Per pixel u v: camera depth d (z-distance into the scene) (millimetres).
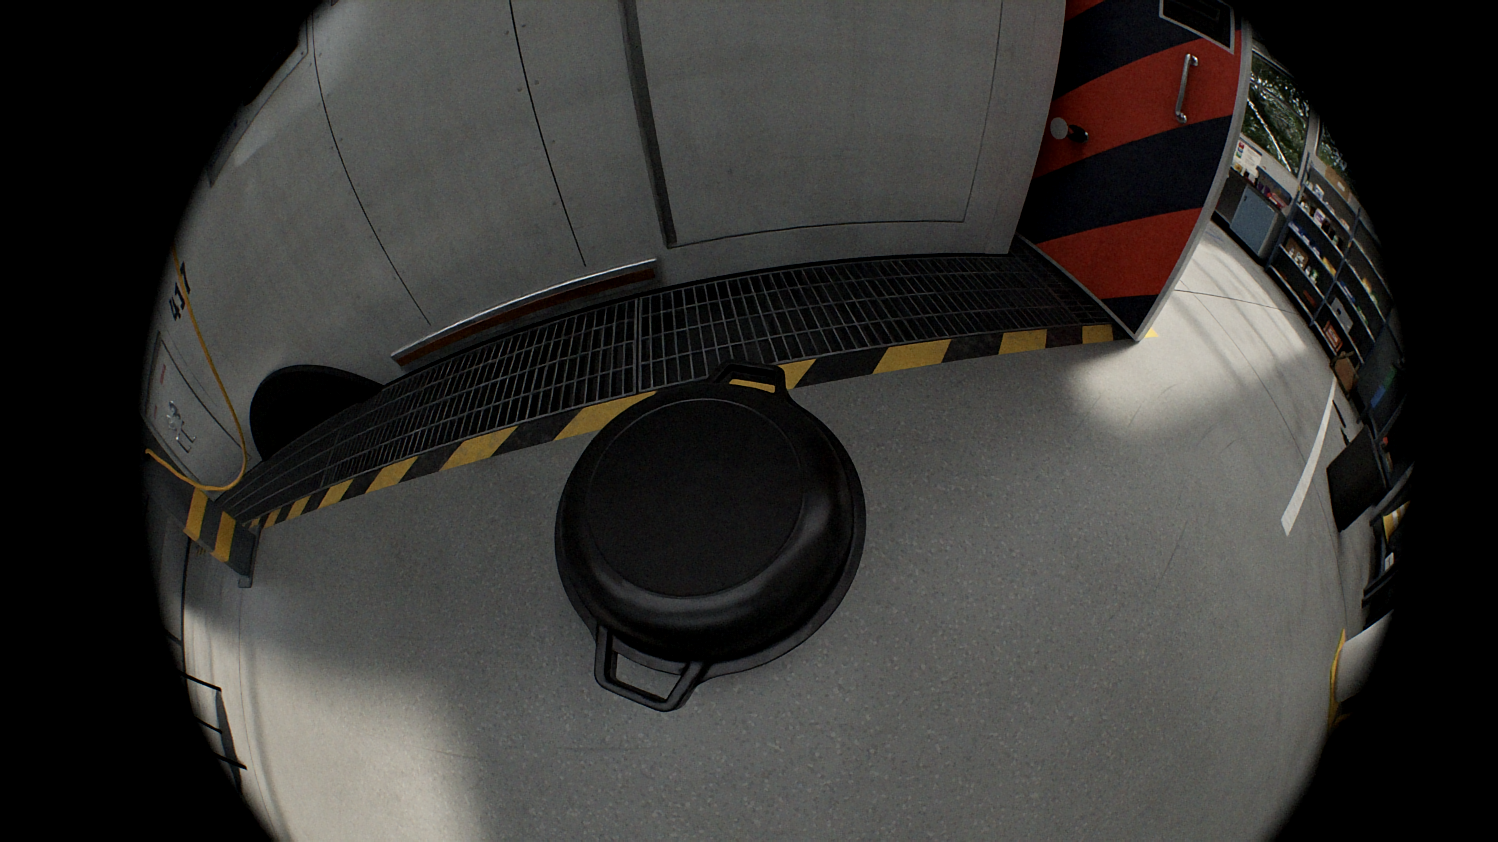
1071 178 587
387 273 461
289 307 353
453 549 435
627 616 248
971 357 593
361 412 612
